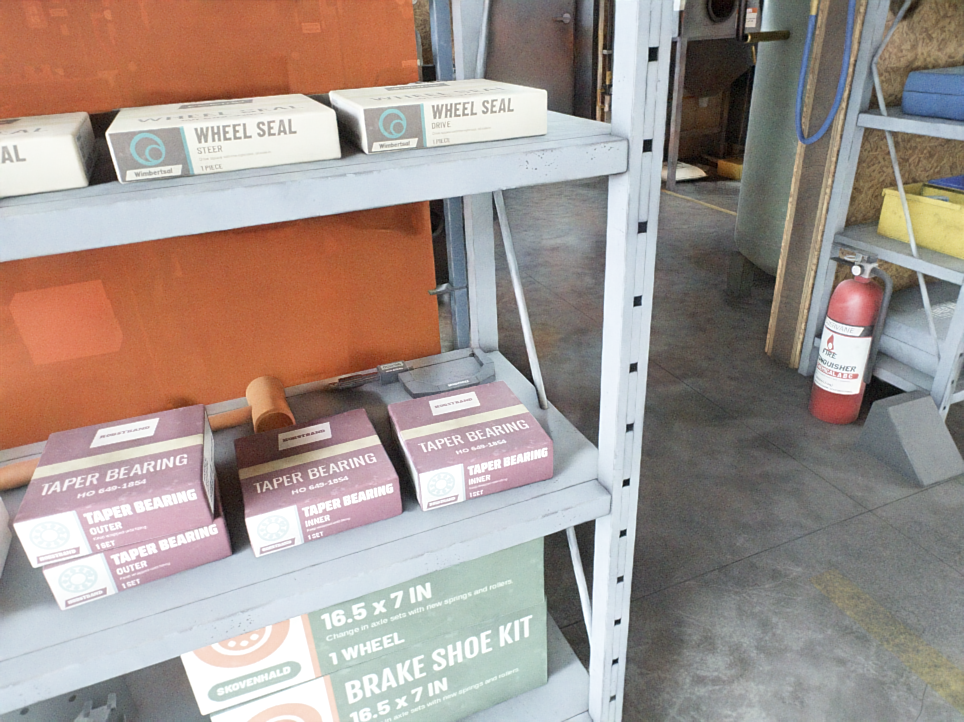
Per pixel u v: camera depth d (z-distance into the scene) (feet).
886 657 3.972
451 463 2.517
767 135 7.640
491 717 3.327
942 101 5.287
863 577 4.525
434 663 3.082
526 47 14.983
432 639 3.012
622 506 2.640
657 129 2.011
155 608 2.191
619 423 2.449
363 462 2.549
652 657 4.046
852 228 6.371
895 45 5.801
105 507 2.116
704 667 3.969
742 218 8.360
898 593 4.391
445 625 2.985
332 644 2.799
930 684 3.805
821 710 3.696
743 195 8.305
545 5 14.766
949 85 5.216
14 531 2.565
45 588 2.293
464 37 3.007
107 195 1.628
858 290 5.648
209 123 1.754
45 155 1.652
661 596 4.459
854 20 5.614
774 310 7.147
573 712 3.330
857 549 4.755
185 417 2.550
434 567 2.401
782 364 7.202
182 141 1.746
